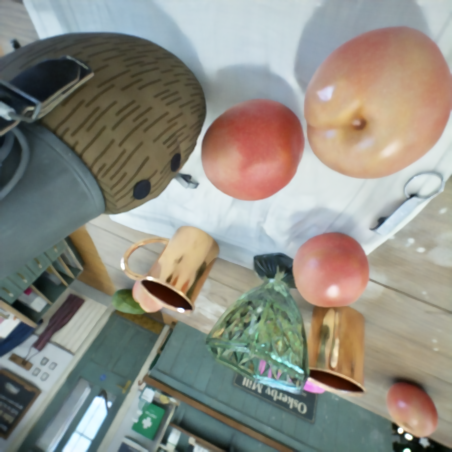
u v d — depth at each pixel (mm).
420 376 449
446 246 244
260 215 309
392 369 470
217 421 1640
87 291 4110
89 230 541
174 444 1505
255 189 181
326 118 137
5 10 243
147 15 198
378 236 264
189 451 1671
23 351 3517
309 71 184
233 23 181
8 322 2814
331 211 265
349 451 1646
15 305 2946
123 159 130
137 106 137
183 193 335
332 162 149
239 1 171
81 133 120
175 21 194
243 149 164
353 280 230
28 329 3385
